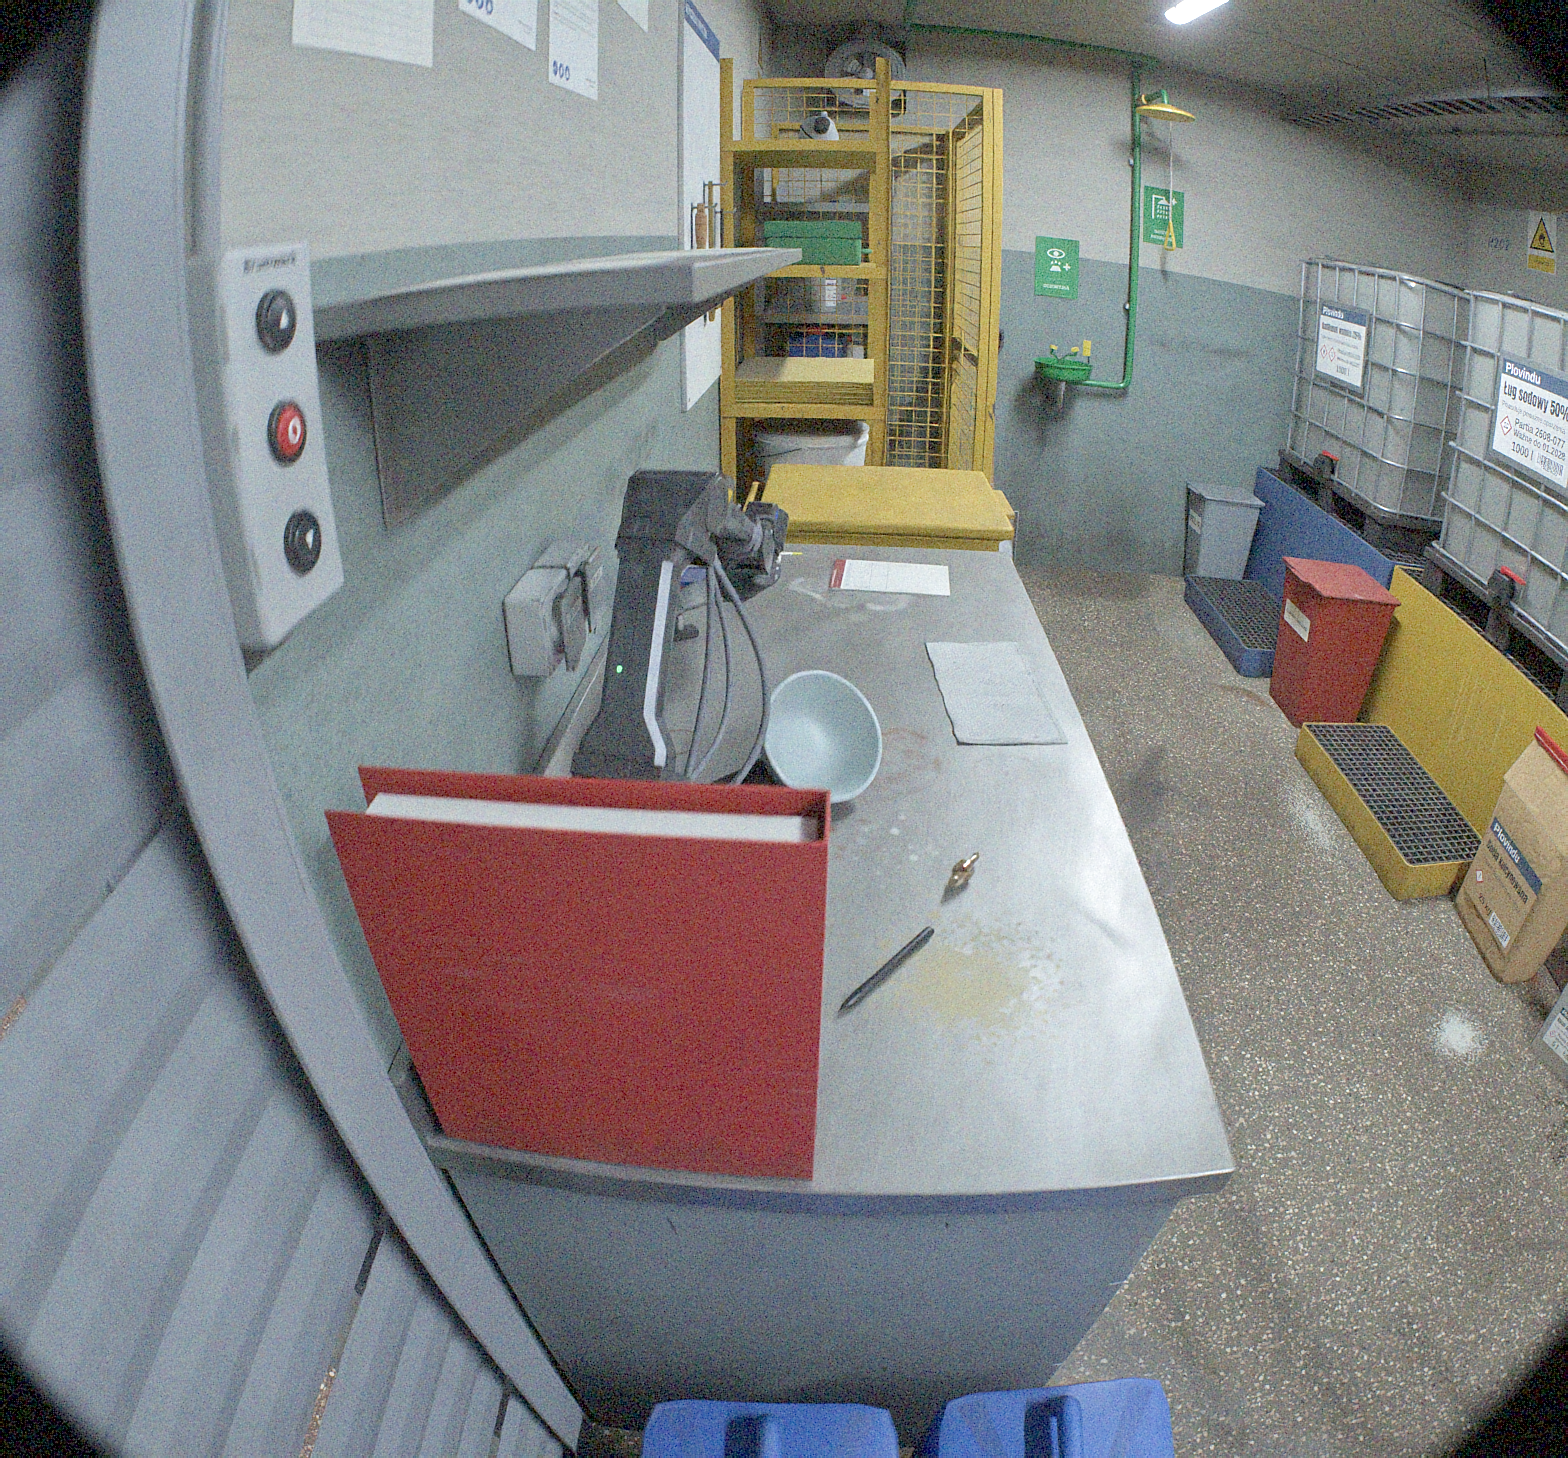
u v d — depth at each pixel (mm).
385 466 585
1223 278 3500
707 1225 671
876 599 1580
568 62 829
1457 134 2371
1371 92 2400
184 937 323
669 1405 689
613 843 475
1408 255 3250
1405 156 2979
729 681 1014
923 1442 730
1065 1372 1138
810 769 1080
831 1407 690
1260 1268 1249
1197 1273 1270
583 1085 581
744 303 2662
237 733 319
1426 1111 1476
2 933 218
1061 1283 710
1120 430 3926
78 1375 181
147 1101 287
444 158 596
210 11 253
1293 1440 909
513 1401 624
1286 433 3823
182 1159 296
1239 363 3691
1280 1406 980
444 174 603
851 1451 642
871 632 1461
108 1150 252
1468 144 2526
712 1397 930
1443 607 2400
